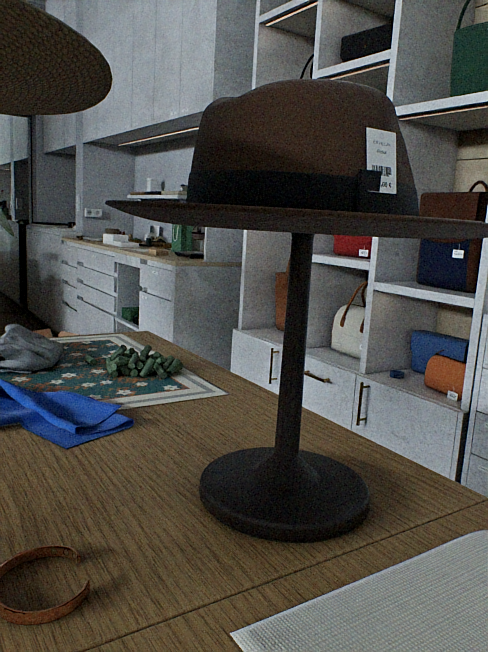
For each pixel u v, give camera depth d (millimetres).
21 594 353
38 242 5455
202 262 3032
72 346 995
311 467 499
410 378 2131
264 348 2660
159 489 499
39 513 448
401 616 348
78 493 483
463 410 1786
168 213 344
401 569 398
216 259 3076
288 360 466
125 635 326
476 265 1855
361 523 461
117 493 487
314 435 647
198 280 3039
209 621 339
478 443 1716
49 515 446
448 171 2199
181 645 319
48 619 330
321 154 365
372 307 2108
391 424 2010
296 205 366
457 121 1997
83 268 4285
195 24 2996
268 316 2962
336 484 485
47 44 242
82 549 404
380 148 380
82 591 348
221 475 492
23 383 771
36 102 359
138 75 3665
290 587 375
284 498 454
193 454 576
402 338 2234
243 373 2829
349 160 371
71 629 326
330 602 359
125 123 3895
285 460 479
